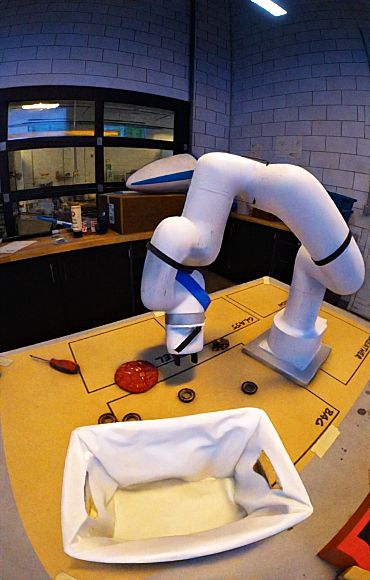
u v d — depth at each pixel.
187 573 0.157
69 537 0.122
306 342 0.490
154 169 1.701
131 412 0.416
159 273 0.387
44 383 0.459
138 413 0.415
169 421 0.256
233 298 0.851
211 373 0.518
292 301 0.505
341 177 2.262
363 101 1.702
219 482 0.279
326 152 2.318
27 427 0.353
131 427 0.247
